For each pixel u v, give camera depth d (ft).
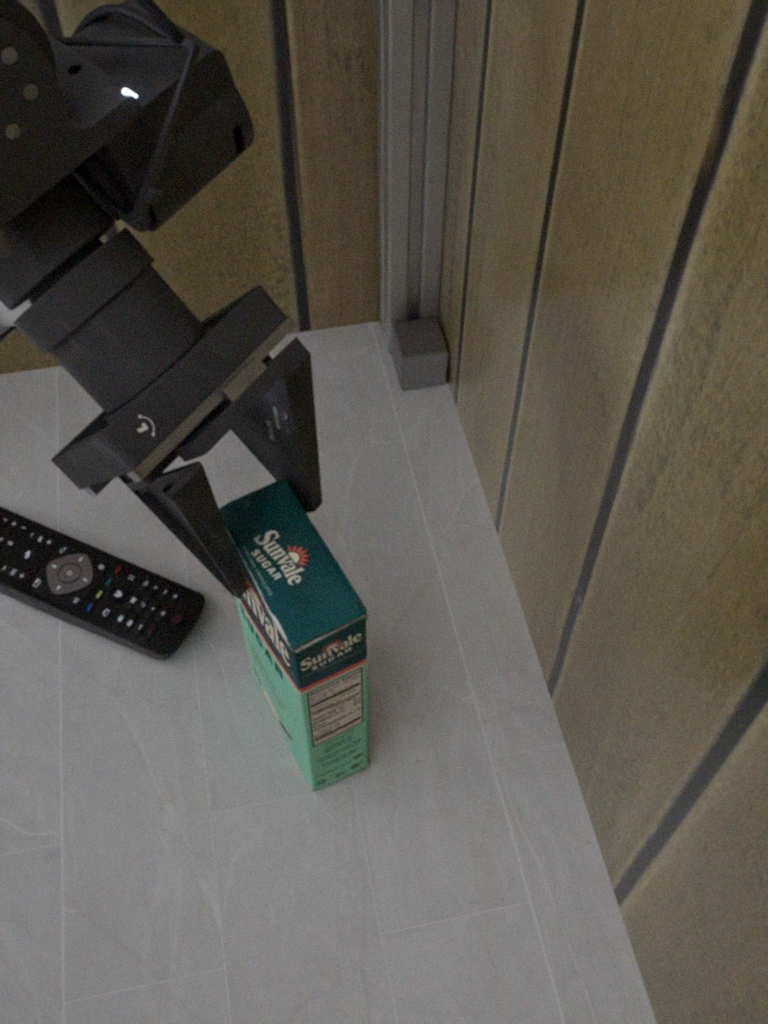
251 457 2.379
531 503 1.916
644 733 1.493
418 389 2.507
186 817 1.872
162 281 1.353
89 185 1.297
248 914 1.771
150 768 1.928
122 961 1.726
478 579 2.179
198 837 1.850
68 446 1.431
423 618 2.122
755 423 1.011
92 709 2.000
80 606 2.058
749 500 1.050
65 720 1.986
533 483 1.879
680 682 1.320
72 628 2.108
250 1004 1.687
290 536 1.546
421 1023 1.670
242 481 2.337
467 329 2.213
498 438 2.093
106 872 1.814
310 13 1.954
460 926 1.759
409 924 1.761
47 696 2.017
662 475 1.267
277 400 1.448
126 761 1.936
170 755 1.943
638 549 1.393
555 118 1.442
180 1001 1.690
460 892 1.793
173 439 1.297
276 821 1.868
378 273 2.518
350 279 2.516
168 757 1.941
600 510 1.525
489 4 1.668
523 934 1.751
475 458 2.349
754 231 0.953
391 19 1.862
